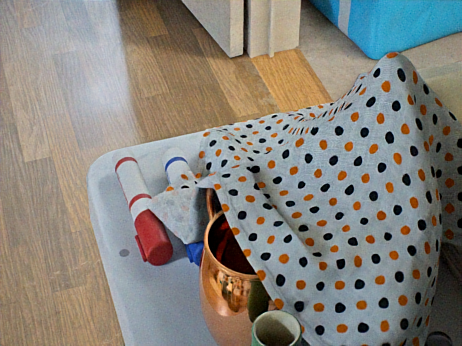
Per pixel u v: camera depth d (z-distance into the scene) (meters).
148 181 0.903
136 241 0.829
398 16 2.398
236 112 2.283
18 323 1.782
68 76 2.397
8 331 1.768
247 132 0.949
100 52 2.480
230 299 0.688
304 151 0.750
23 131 2.225
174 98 2.326
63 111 2.285
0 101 2.315
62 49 2.490
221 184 0.737
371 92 0.735
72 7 2.651
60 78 2.390
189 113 2.280
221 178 0.744
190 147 0.943
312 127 0.853
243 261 0.775
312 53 2.478
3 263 1.900
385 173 0.715
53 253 1.921
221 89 2.355
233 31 2.403
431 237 0.700
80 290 1.845
